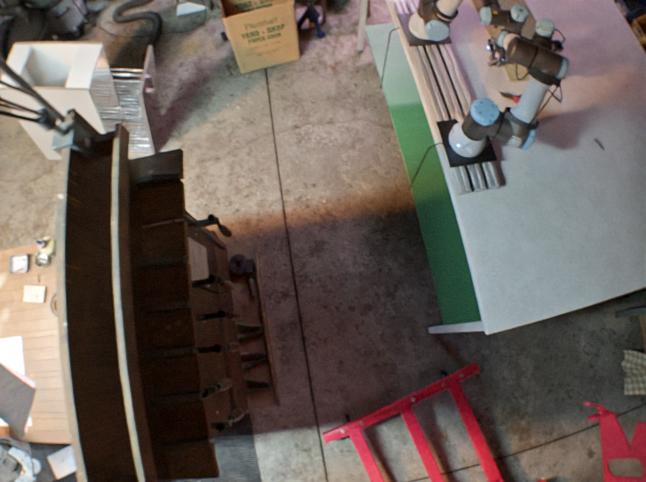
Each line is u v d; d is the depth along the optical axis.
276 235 2.176
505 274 1.229
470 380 1.978
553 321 2.042
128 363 0.585
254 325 1.637
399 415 1.943
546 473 1.836
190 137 2.329
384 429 1.926
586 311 2.050
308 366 2.020
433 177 2.005
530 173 1.313
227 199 2.229
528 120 1.055
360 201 2.217
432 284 2.103
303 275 2.122
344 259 2.141
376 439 1.914
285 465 1.885
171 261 0.775
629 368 1.890
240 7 2.181
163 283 0.789
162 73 2.457
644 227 1.262
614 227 1.263
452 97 1.341
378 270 2.125
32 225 2.211
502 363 1.995
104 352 0.628
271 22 2.061
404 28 1.412
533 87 0.998
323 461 1.889
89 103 1.657
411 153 2.038
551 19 1.498
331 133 2.320
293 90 2.397
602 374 1.959
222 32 2.451
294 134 2.321
